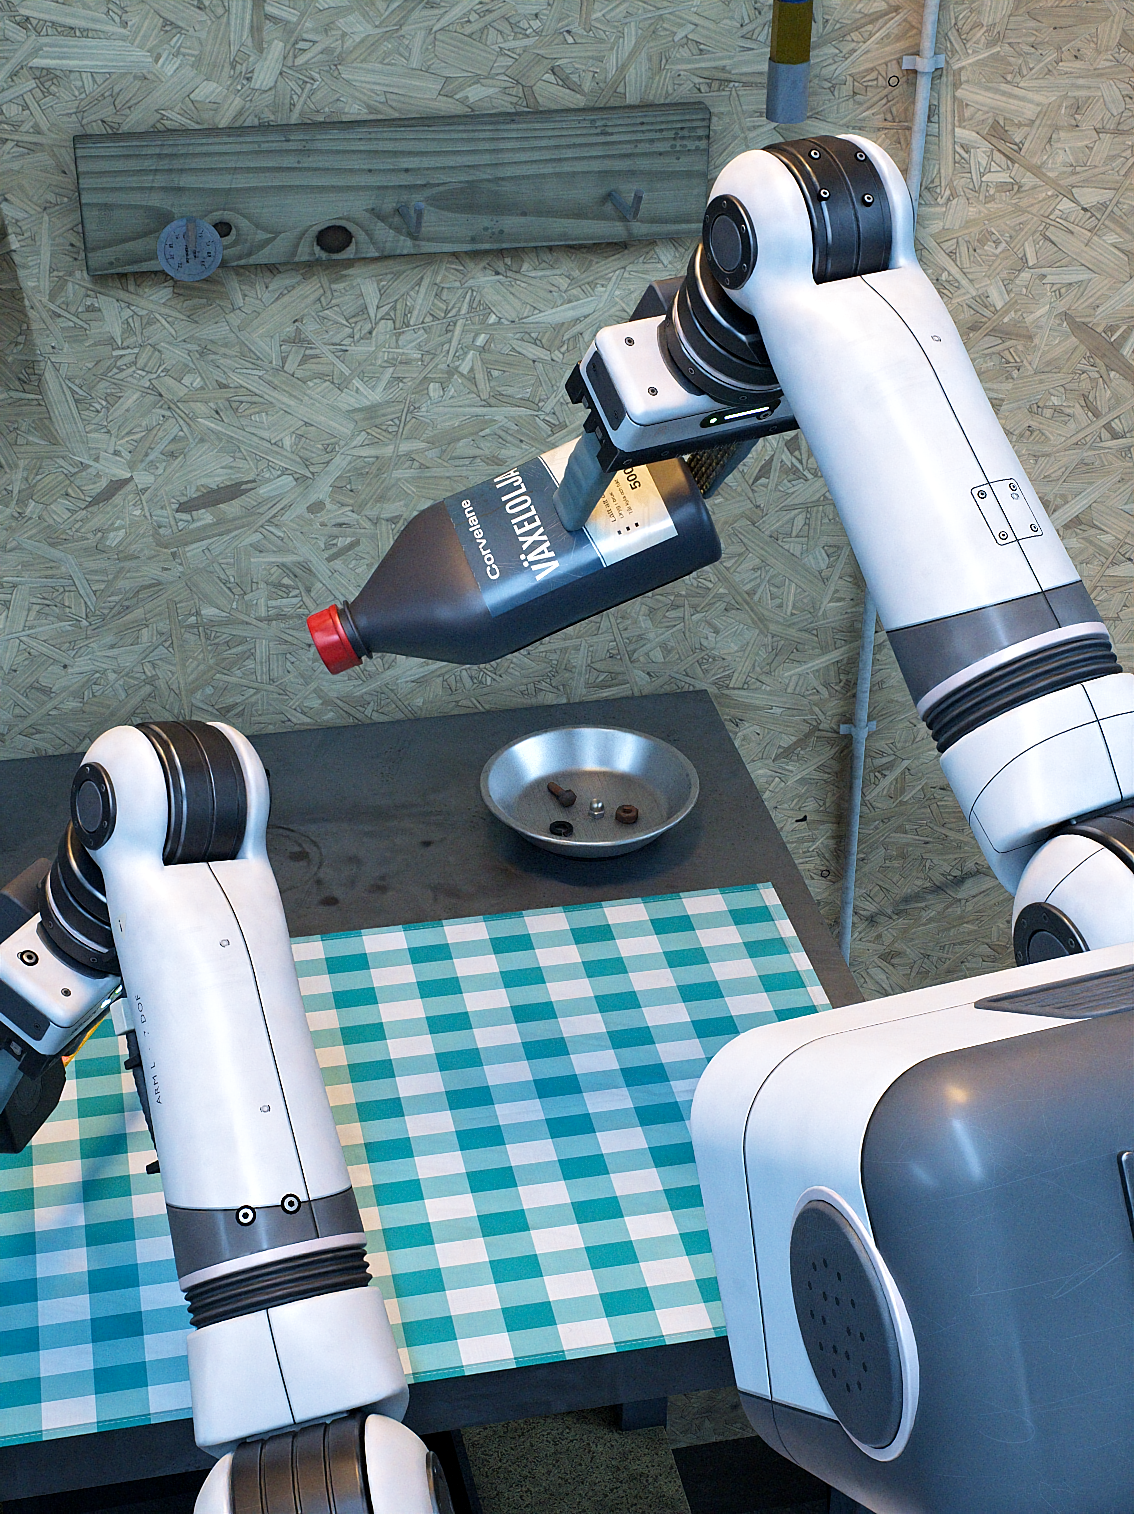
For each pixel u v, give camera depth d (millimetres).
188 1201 958
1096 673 883
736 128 1494
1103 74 1527
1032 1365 428
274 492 1559
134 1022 994
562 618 1140
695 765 1619
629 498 1129
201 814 998
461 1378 1162
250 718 1644
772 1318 502
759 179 927
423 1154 1287
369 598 1152
